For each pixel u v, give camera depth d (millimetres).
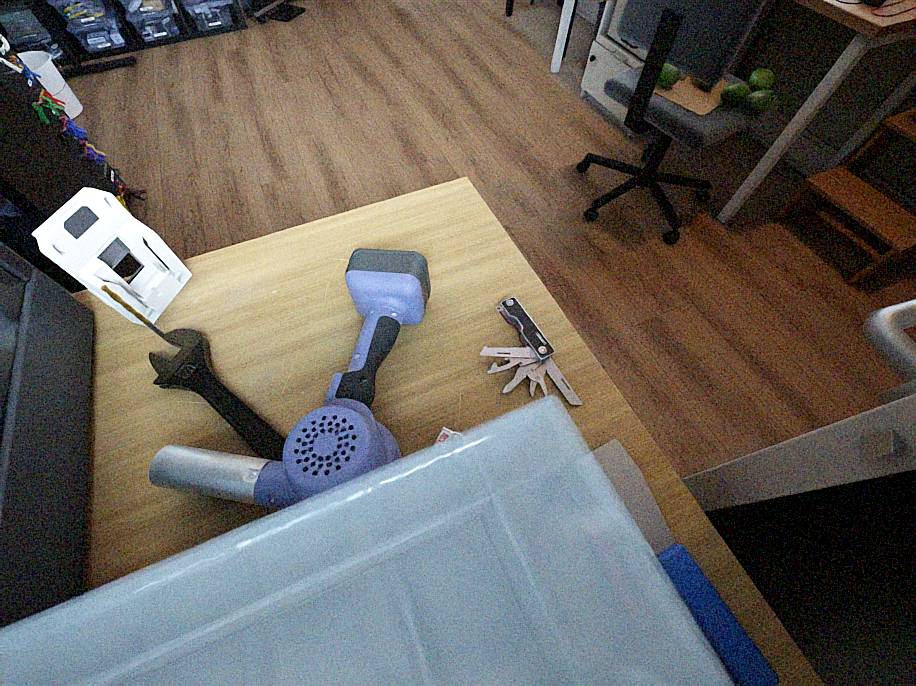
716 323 1435
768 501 991
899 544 485
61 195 1145
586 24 2700
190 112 2190
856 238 1647
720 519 1024
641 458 354
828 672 337
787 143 1370
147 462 356
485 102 2203
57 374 349
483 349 398
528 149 1977
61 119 1473
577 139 2017
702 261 1588
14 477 277
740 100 1274
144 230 401
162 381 380
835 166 1697
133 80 2384
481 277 463
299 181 1870
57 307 379
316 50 2545
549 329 425
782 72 1814
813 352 1369
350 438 271
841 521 651
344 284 460
